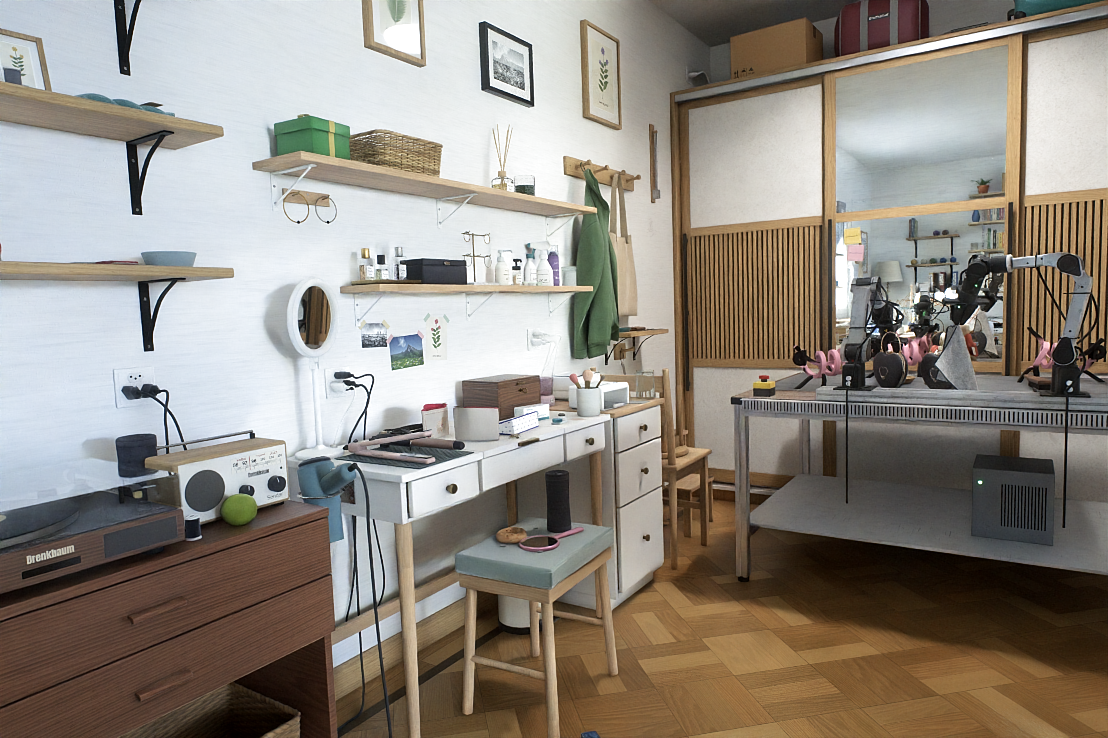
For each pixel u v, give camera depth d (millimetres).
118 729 1173
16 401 1436
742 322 3950
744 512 2845
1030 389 2715
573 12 3147
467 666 1989
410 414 2357
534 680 2173
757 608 2625
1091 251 3087
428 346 2421
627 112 3585
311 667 1576
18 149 1430
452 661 2309
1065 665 2150
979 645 2290
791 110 3709
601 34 3313
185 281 1694
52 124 1440
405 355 2332
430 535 2448
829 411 2595
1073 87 3066
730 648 2329
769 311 3863
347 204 2123
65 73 1497
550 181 3021
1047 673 2108
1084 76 3042
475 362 2631
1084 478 3172
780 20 4096
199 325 1750
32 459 1461
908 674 2130
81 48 1522
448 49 2478
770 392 2782
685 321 4095
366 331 2192
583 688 2117
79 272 1345
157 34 1653
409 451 1925
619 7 3496
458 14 2518
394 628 2315
